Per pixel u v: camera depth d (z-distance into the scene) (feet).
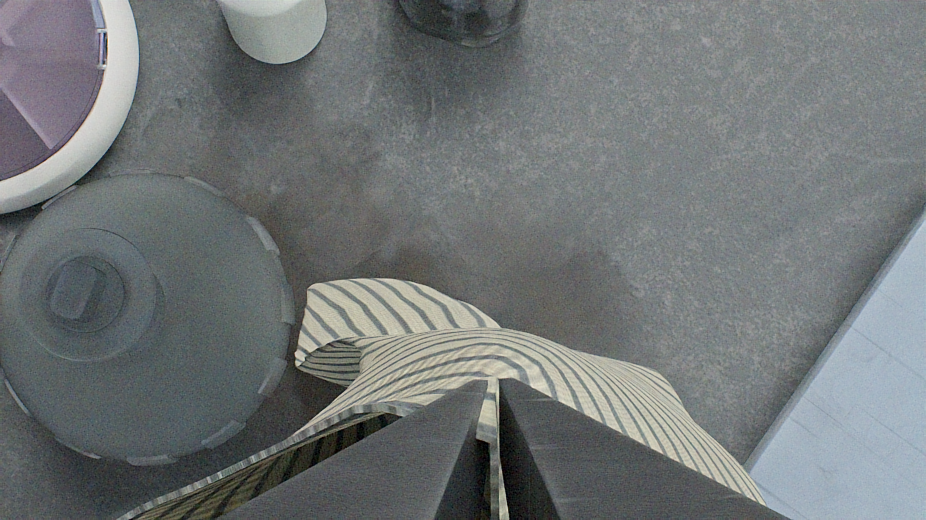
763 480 1.357
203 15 1.401
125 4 1.357
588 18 1.423
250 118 1.394
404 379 0.559
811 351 1.401
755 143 1.419
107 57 1.330
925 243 1.389
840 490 1.360
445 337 0.652
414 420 0.417
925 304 1.383
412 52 1.409
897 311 1.380
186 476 1.355
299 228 1.383
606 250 1.400
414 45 1.410
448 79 1.408
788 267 1.408
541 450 0.385
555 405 0.431
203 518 0.630
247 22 1.250
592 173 1.407
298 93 1.399
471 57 1.412
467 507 0.418
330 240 1.384
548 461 0.375
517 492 0.430
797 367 1.398
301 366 1.099
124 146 1.384
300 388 1.367
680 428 0.772
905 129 1.429
